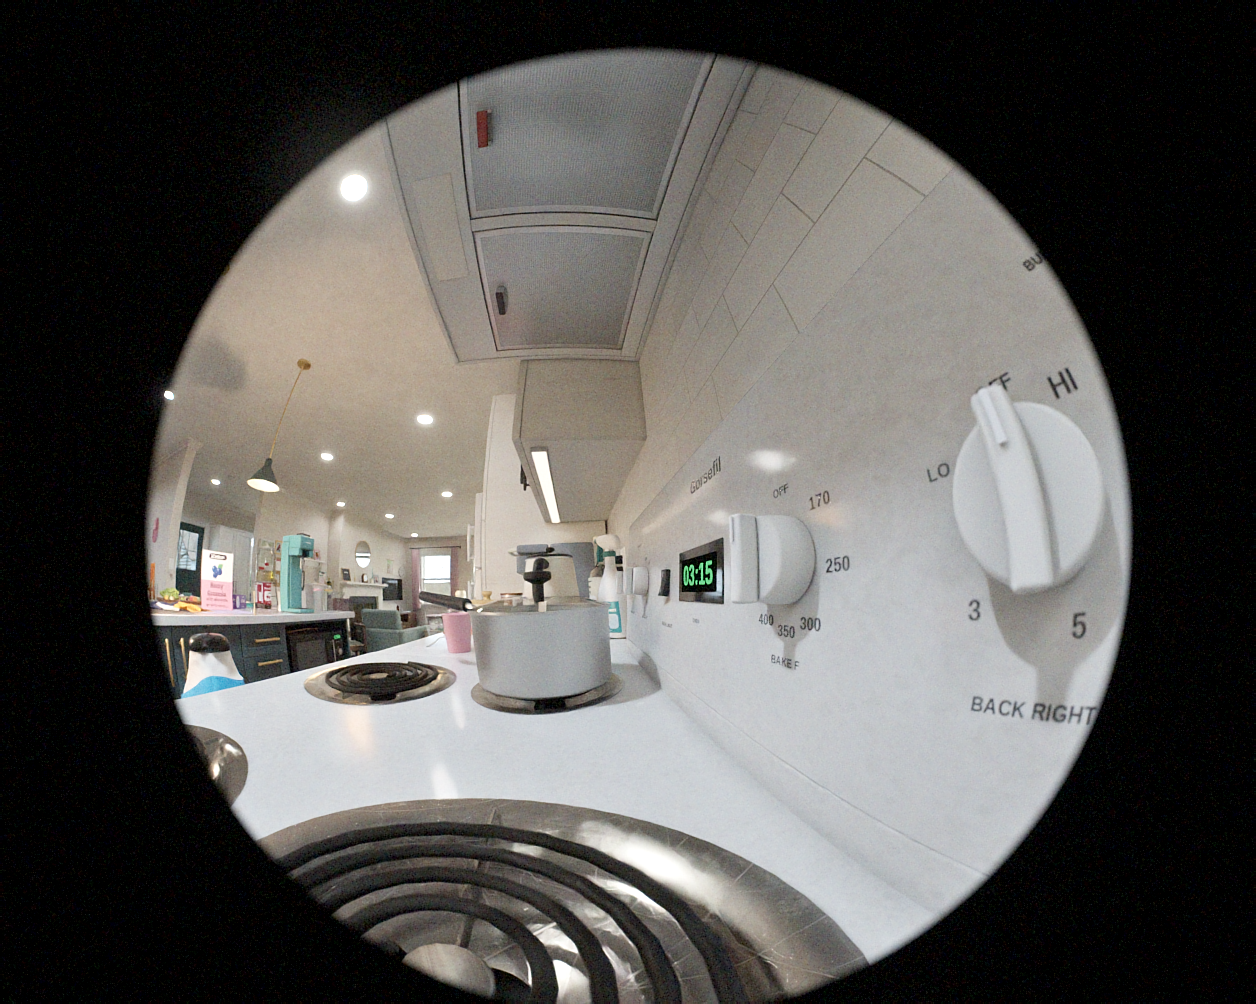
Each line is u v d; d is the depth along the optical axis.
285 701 0.147
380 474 3.072
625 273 0.437
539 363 0.656
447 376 1.780
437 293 0.386
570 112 0.114
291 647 0.828
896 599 0.077
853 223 0.096
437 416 2.239
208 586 0.424
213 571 0.463
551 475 0.823
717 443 0.230
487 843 0.082
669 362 0.492
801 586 0.122
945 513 0.061
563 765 0.172
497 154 0.157
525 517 1.424
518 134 0.133
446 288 0.382
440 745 0.176
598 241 0.359
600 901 0.053
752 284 0.226
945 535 0.061
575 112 0.115
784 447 0.146
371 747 0.141
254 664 0.531
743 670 0.170
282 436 1.592
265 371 0.860
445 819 0.095
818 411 0.119
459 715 0.243
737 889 0.058
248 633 0.543
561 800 0.131
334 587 3.703
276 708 0.126
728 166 0.180
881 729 0.070
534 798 0.130
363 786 0.094
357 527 4.438
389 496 3.871
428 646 0.592
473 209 0.241
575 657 0.307
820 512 0.120
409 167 0.120
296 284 0.519
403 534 6.542
